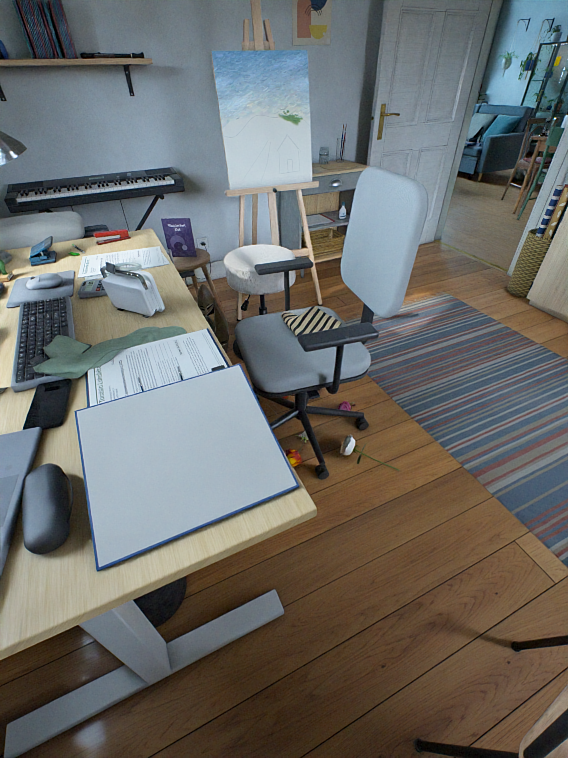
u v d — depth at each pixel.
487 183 5.361
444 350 2.146
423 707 0.943
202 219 2.692
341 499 1.412
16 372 0.823
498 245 3.439
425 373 1.985
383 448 1.600
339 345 1.055
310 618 1.104
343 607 1.125
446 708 0.941
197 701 0.962
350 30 2.393
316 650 1.042
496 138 5.059
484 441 1.612
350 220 1.338
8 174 2.098
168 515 0.555
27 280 1.259
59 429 0.719
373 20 2.415
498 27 6.976
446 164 3.086
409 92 2.587
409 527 1.319
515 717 0.925
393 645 1.048
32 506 0.546
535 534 1.286
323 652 1.038
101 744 0.903
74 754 0.891
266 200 2.810
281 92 1.909
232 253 1.906
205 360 0.853
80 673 1.013
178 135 2.331
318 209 3.009
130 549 0.523
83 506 0.587
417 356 2.105
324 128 2.682
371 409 1.789
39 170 2.145
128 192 2.105
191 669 1.014
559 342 2.195
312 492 1.438
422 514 1.357
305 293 2.761
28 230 1.693
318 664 1.017
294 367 1.247
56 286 1.213
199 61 2.163
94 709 0.924
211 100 2.298
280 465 0.620
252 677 0.998
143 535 0.535
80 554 0.527
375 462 1.543
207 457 0.618
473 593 1.148
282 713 0.940
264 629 1.084
